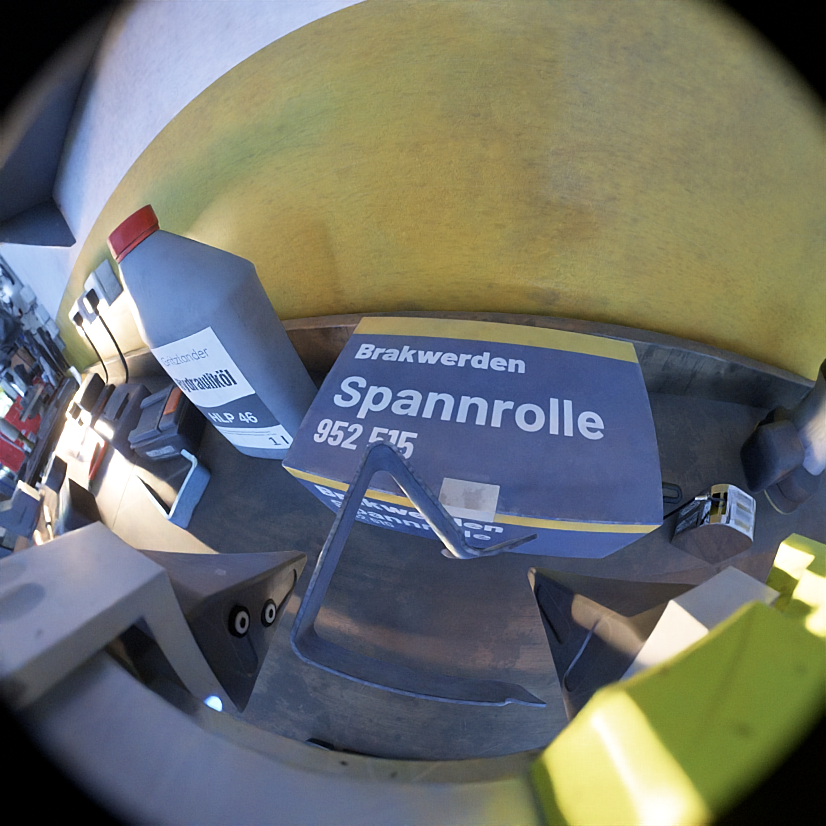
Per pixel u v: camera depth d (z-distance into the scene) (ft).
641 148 0.304
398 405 0.512
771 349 0.470
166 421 0.748
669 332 0.692
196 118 0.322
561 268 0.673
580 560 0.519
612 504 0.345
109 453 0.993
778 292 0.313
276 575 0.199
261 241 0.751
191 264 0.379
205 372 0.507
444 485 0.413
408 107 0.395
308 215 0.674
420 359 0.570
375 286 0.854
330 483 0.468
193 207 0.616
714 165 0.210
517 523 0.396
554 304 0.770
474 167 0.510
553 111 0.325
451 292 0.825
